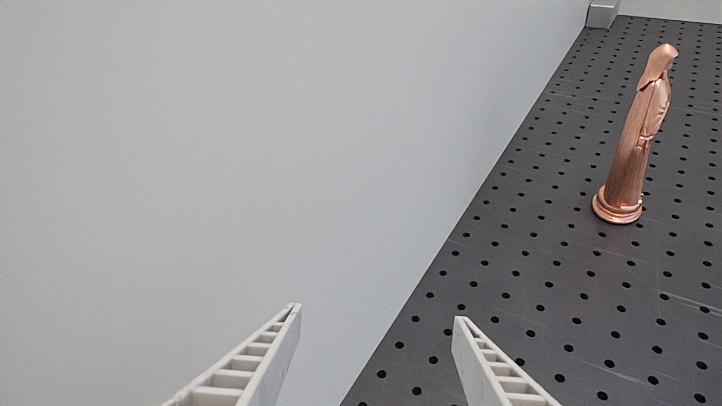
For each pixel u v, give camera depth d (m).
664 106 0.346
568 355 0.317
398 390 0.304
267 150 0.172
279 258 0.197
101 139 0.116
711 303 0.342
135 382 0.147
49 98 0.103
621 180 0.382
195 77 0.135
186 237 0.149
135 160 0.126
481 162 0.443
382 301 0.315
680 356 0.311
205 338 0.170
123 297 0.134
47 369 0.120
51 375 0.121
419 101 0.279
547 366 0.311
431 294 0.368
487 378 0.111
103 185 0.120
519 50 0.454
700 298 0.346
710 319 0.332
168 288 0.148
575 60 0.687
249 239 0.176
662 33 0.748
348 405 0.298
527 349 0.322
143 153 0.127
